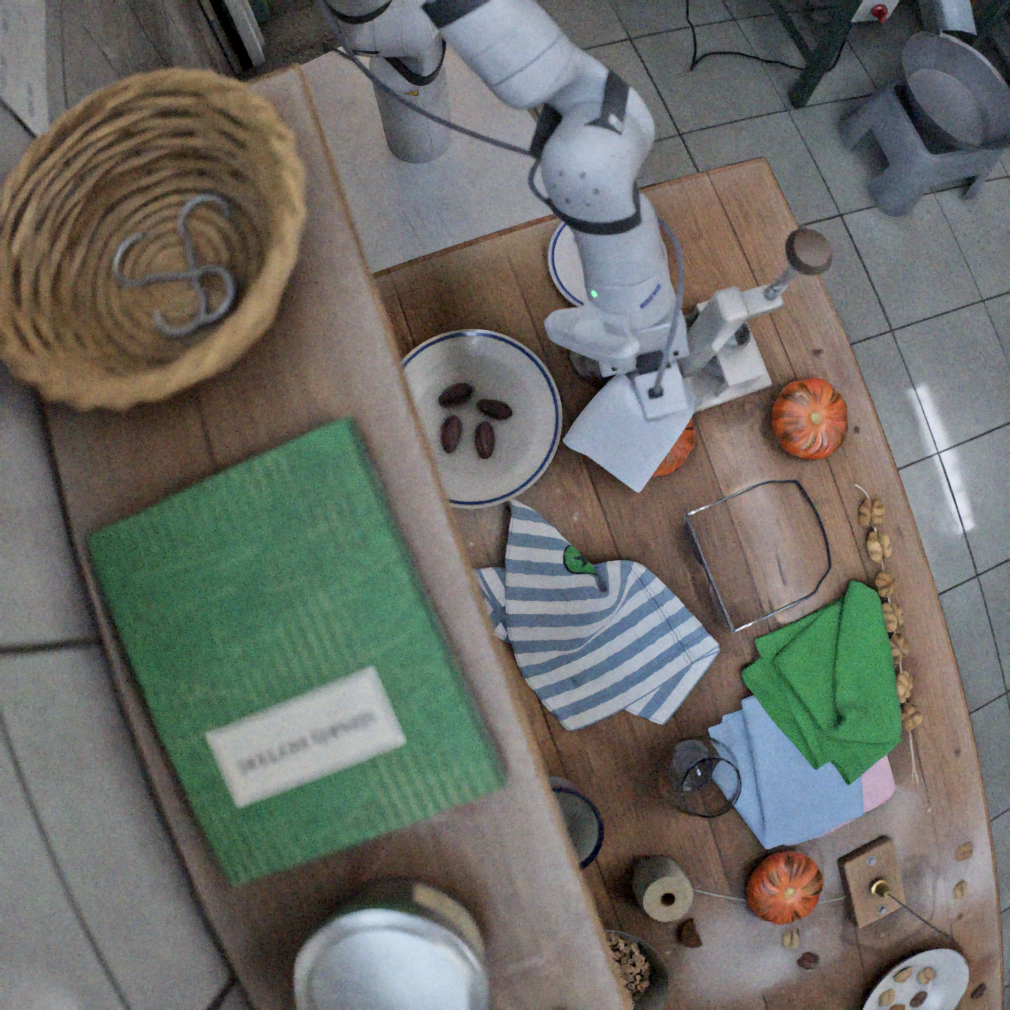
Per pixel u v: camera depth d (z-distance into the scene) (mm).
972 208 1885
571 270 982
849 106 1910
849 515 962
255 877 393
